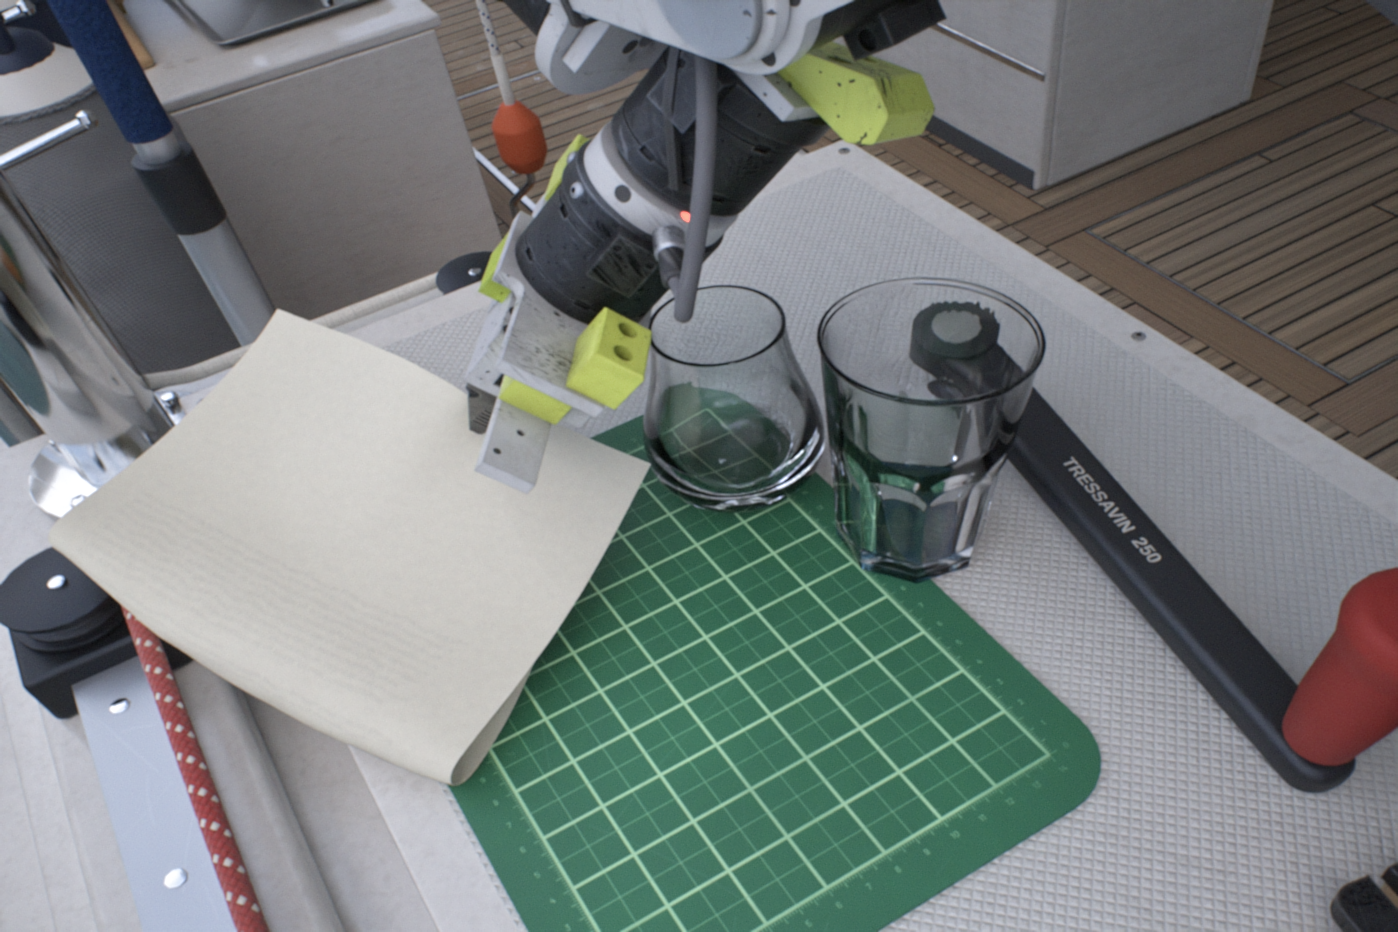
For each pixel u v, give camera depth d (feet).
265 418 1.825
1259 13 7.188
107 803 1.611
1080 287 2.231
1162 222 6.854
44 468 2.339
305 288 5.683
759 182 1.352
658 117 1.297
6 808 2.492
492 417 1.403
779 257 2.392
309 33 5.155
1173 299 6.353
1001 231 6.952
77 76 3.226
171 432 1.820
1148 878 1.415
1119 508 1.684
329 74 5.098
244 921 1.377
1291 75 7.870
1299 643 1.625
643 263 1.372
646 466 1.768
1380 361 5.854
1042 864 1.440
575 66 1.328
